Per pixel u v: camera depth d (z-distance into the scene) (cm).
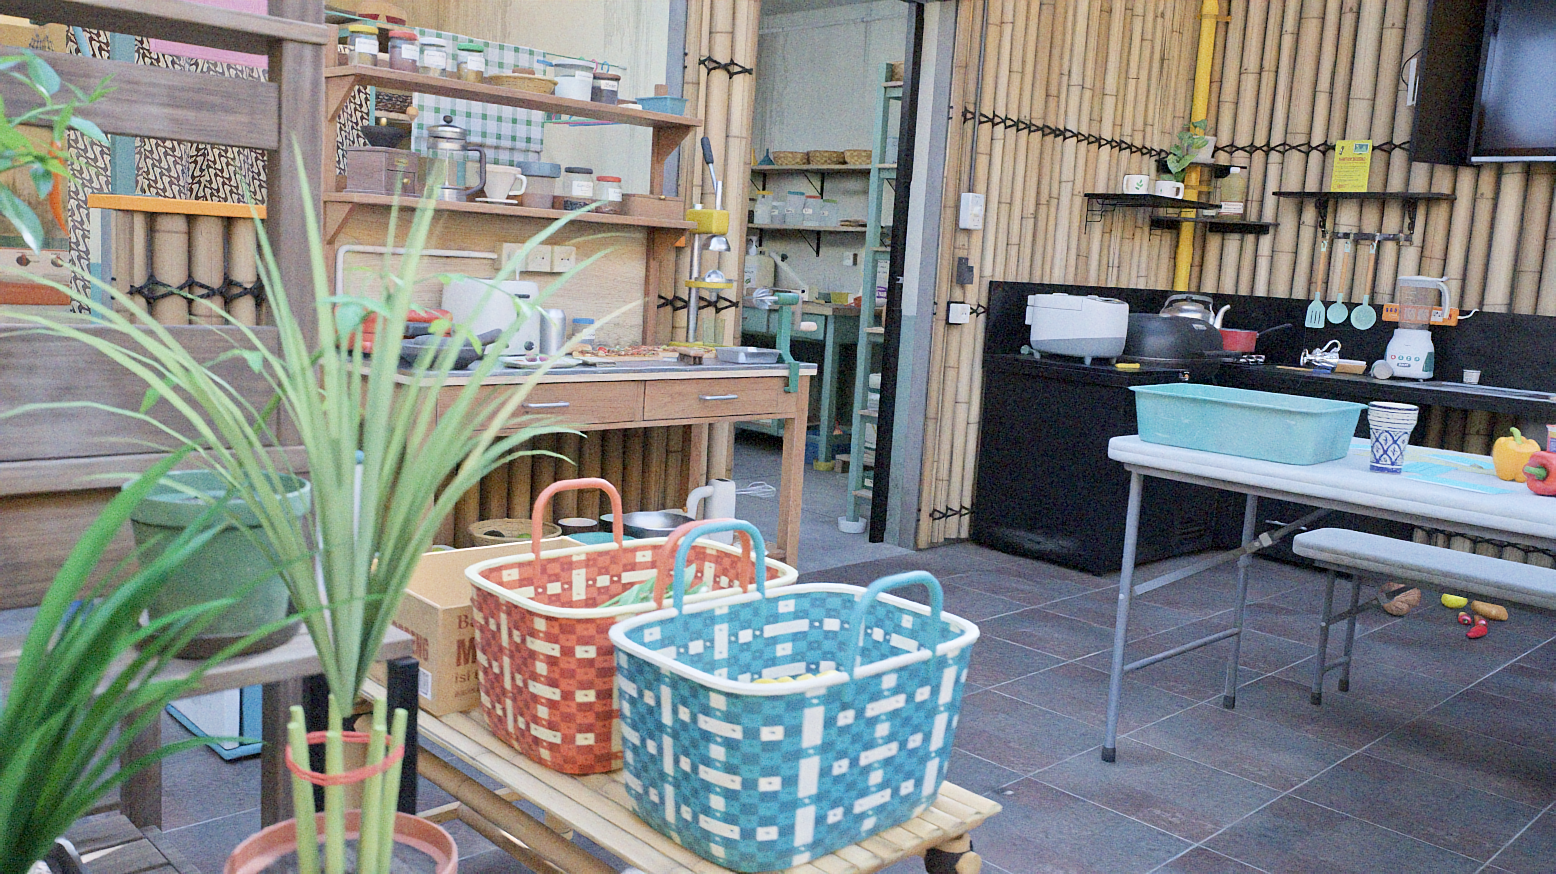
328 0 535.3
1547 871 245.0
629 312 362.4
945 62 462.1
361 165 289.4
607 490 193.4
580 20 408.9
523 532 338.8
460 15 460.9
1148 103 553.2
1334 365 504.0
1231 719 319.5
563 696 161.0
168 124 125.0
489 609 169.1
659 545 200.6
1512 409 434.3
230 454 132.8
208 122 127.6
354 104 372.4
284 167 132.9
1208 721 317.0
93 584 127.8
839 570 447.5
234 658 113.4
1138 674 351.2
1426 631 415.7
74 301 326.6
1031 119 494.8
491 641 170.0
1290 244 554.7
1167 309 556.6
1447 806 273.4
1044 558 486.8
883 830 153.9
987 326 486.2
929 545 491.8
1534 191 485.4
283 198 133.3
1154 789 272.5
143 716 93.1
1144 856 240.5
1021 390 478.7
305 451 138.5
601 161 404.6
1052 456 470.3
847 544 489.4
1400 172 520.1
